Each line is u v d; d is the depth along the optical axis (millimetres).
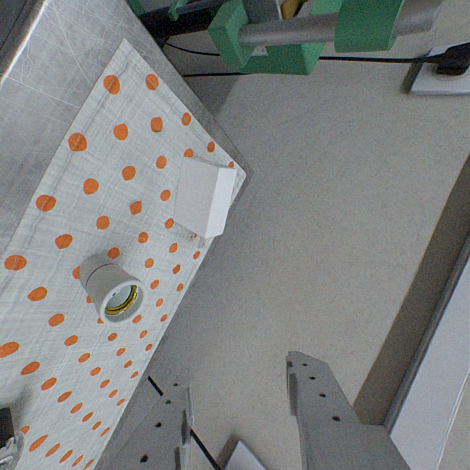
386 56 392
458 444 235
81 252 183
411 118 343
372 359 283
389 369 272
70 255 177
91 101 148
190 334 414
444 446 227
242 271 404
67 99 138
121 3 140
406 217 311
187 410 73
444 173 303
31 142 132
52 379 203
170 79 188
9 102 119
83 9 128
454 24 356
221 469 305
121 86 159
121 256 218
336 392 70
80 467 285
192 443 354
